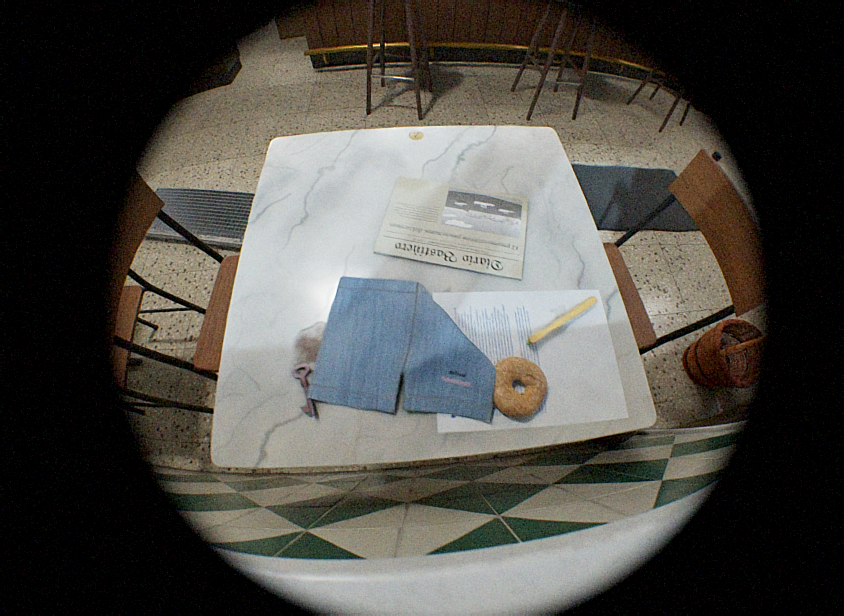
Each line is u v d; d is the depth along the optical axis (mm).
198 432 1037
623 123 1895
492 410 425
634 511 335
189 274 1305
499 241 535
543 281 512
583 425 420
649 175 1675
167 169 1592
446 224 546
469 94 1919
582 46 1985
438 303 488
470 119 1802
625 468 586
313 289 490
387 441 403
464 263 514
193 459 994
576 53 1900
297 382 430
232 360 437
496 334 471
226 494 618
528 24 1844
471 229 543
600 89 2066
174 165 1604
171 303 1243
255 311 471
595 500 417
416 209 557
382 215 556
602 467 640
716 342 1000
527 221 563
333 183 585
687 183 648
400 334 460
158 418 1041
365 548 330
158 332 1185
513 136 663
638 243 1470
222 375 427
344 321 467
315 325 466
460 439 408
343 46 1783
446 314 463
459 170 610
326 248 523
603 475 564
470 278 509
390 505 533
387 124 1755
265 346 449
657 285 1375
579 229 561
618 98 2034
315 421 409
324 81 1951
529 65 2140
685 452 595
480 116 1820
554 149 652
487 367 423
